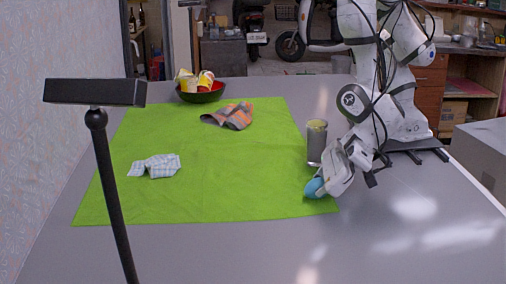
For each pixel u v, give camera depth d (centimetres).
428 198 107.5
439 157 129.7
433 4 289.6
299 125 158.1
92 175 123.6
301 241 93.3
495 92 290.3
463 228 93.4
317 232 96.2
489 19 311.8
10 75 83.0
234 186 116.8
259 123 160.4
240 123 155.0
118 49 196.6
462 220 96.6
